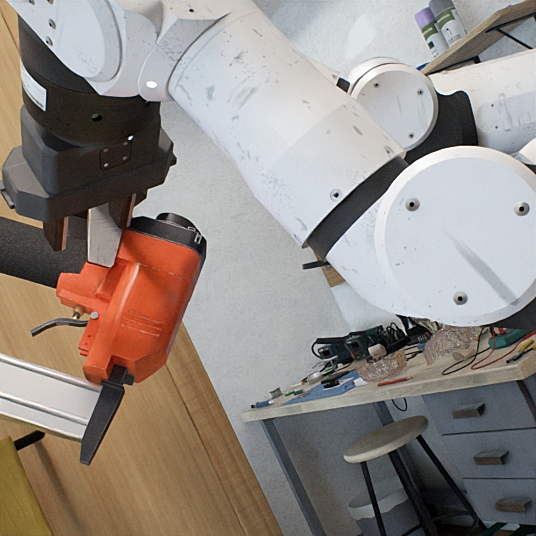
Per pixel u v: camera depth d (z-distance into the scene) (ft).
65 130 1.738
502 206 1.190
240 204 12.576
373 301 1.381
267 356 12.232
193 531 2.933
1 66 3.019
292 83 1.380
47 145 1.805
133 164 1.967
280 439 11.739
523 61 2.543
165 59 1.399
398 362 8.767
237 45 1.385
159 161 2.011
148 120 1.804
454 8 8.338
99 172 1.922
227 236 12.388
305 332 12.542
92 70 1.436
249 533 3.000
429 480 12.579
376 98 2.450
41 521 2.566
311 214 1.363
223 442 3.033
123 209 2.150
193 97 1.424
